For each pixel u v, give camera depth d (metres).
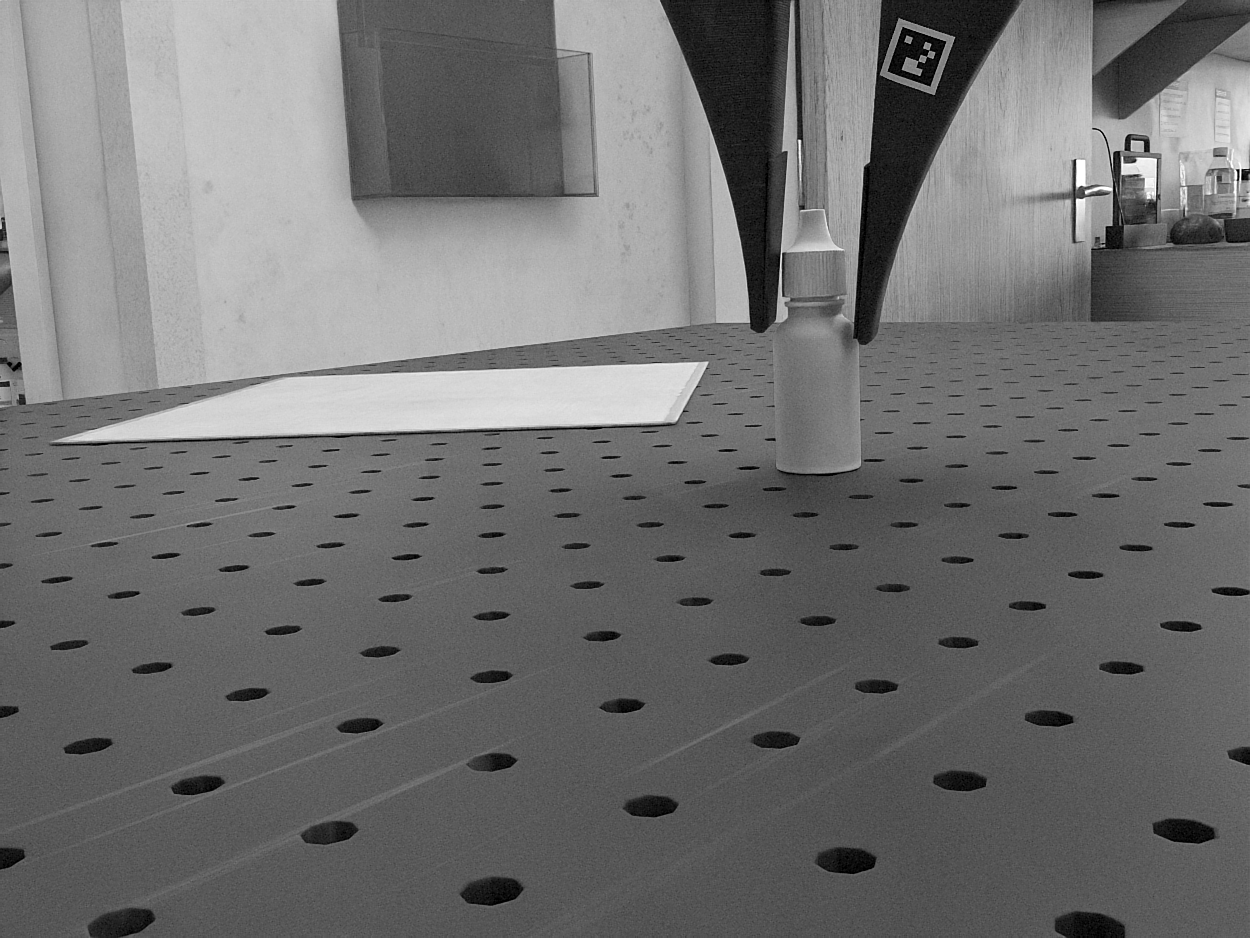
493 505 0.352
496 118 1.641
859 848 0.144
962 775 0.164
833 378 0.369
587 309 1.791
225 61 1.347
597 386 0.628
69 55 1.323
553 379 0.673
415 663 0.217
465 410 0.555
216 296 1.356
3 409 0.664
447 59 1.574
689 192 1.935
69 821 0.161
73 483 0.419
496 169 1.646
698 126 1.909
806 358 0.369
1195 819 0.147
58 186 1.368
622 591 0.257
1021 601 0.237
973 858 0.141
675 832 0.150
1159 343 0.733
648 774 0.167
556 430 0.491
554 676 0.207
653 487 0.366
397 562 0.290
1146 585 0.244
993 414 0.480
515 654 0.219
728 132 0.354
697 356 0.788
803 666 0.206
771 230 0.364
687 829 0.151
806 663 0.208
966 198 2.247
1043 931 0.125
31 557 0.312
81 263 1.364
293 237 1.423
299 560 0.296
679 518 0.323
